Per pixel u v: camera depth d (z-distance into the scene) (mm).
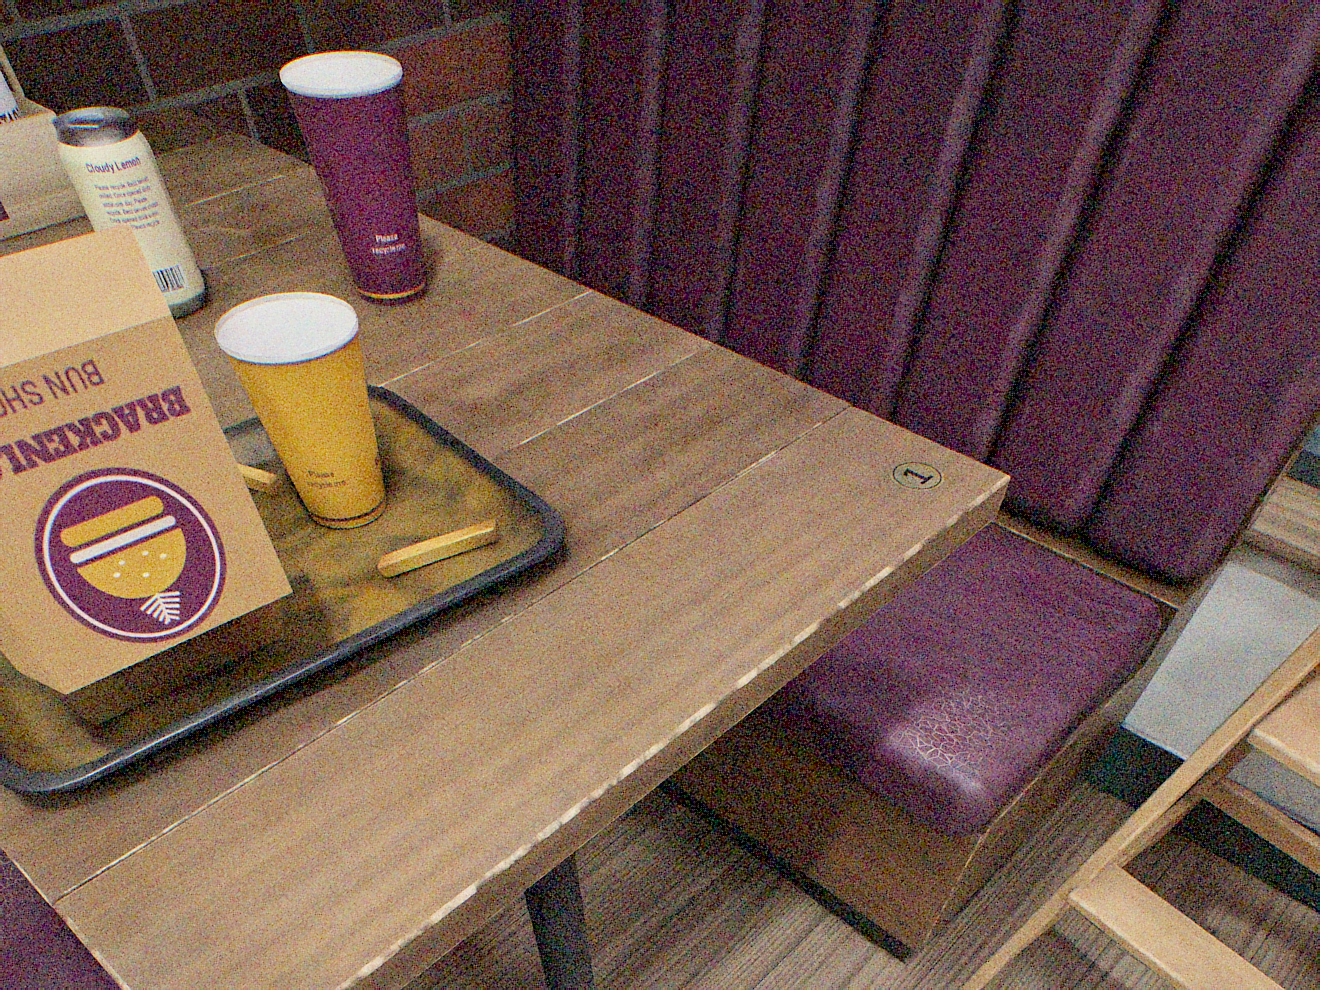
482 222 1299
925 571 569
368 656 481
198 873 402
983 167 879
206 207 809
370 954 379
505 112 1228
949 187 915
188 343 670
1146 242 825
